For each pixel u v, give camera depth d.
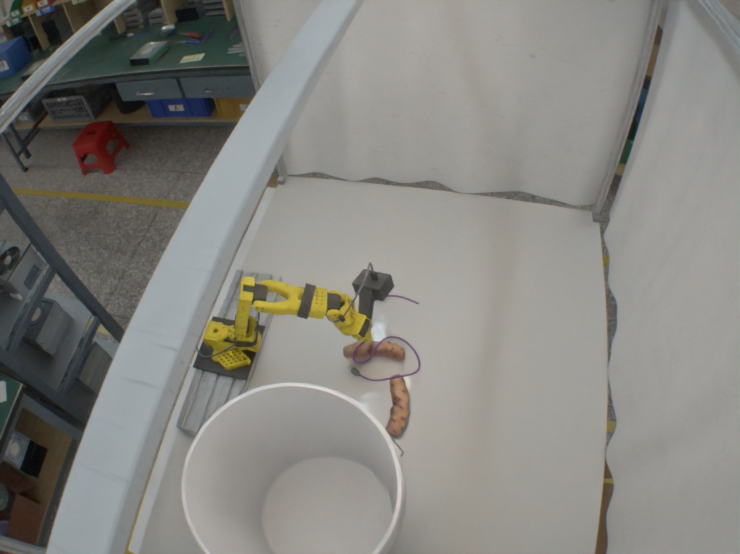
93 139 2.753
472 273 1.193
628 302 1.004
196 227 0.270
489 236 1.254
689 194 0.705
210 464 0.687
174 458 0.977
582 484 0.864
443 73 1.085
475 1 0.899
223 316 1.138
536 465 0.904
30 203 2.861
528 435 0.945
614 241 1.147
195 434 0.998
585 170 1.181
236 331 0.940
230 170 0.296
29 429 1.702
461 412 0.993
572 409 0.964
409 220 1.308
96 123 2.865
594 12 0.832
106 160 2.841
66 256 2.515
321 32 0.395
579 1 0.822
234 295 1.177
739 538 0.352
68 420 1.916
